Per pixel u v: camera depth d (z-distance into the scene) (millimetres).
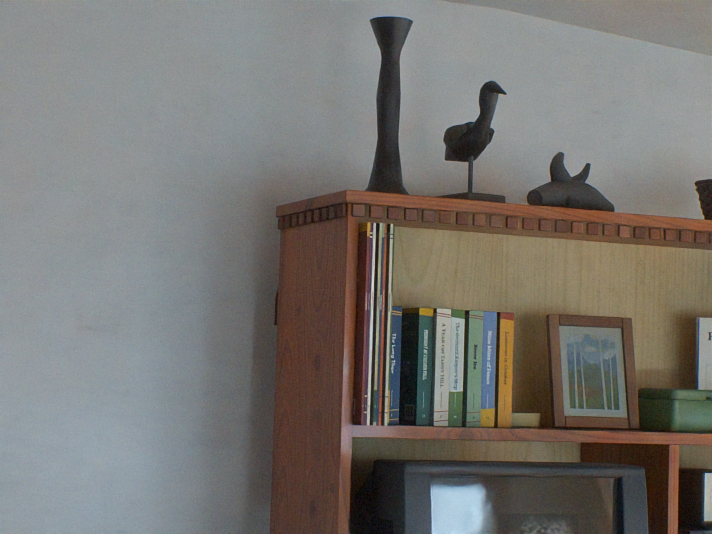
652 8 3203
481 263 3130
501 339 2854
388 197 2732
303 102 3140
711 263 3334
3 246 2904
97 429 2951
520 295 3159
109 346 2968
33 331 2916
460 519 2632
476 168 3277
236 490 3046
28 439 2902
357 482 3007
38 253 2927
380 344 2691
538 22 3350
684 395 3000
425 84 3243
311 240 2847
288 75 3131
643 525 2747
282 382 2927
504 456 3127
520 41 3332
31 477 2901
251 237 3084
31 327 2915
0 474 2880
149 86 3023
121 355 2975
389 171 2881
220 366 3047
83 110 2973
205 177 3056
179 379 3015
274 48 3123
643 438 2915
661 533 2938
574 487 2719
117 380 2970
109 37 2999
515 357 3148
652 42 3450
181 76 3048
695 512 3014
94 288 2963
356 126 3180
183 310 3025
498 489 2662
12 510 2885
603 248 3237
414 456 3054
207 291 3045
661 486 2947
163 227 3019
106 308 2969
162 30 3039
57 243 2941
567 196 2964
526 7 3288
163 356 3006
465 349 2835
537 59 3345
